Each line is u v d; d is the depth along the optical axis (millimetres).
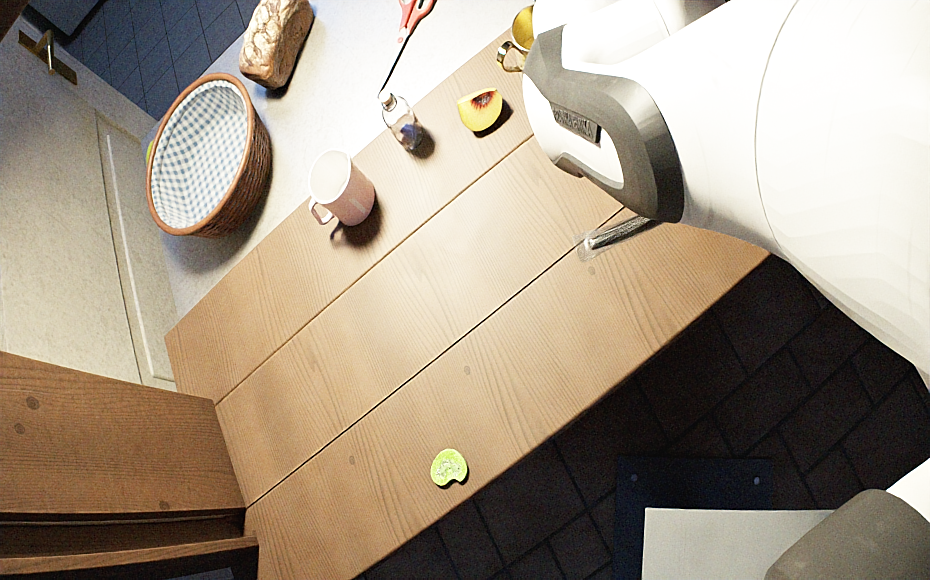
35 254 806
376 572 1636
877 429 1353
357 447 719
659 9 375
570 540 1519
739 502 1411
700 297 648
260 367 782
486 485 670
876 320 137
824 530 118
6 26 134
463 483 676
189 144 983
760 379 1472
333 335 761
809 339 1456
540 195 725
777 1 176
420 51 918
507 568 1547
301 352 769
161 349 1065
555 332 685
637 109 239
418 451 698
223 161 973
